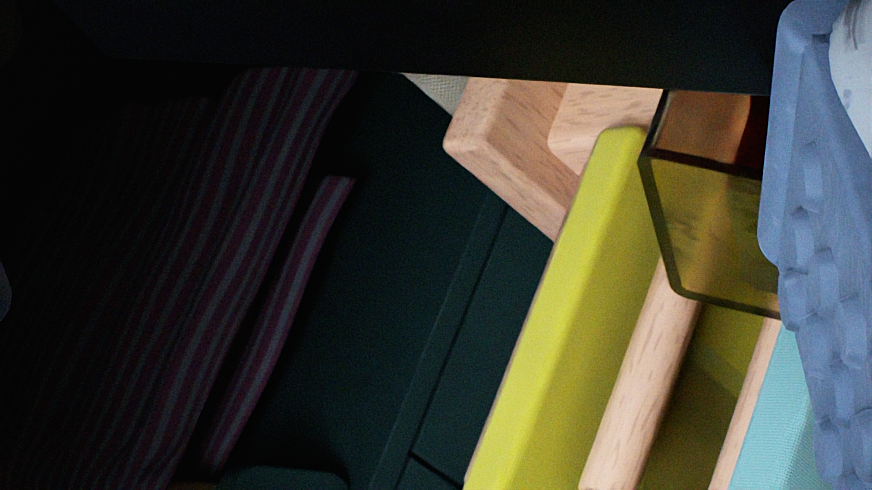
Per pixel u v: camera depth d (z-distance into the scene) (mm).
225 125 1261
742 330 303
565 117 308
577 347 276
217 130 1263
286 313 1171
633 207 286
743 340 303
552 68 148
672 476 290
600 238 281
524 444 268
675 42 138
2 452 1244
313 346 1203
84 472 1165
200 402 1126
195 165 1258
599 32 141
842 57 78
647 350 274
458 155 304
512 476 266
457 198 1186
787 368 240
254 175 1209
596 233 281
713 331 298
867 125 75
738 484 235
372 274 1202
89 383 1227
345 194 1208
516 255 1182
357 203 1257
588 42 143
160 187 1300
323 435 1147
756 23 133
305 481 1077
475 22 146
